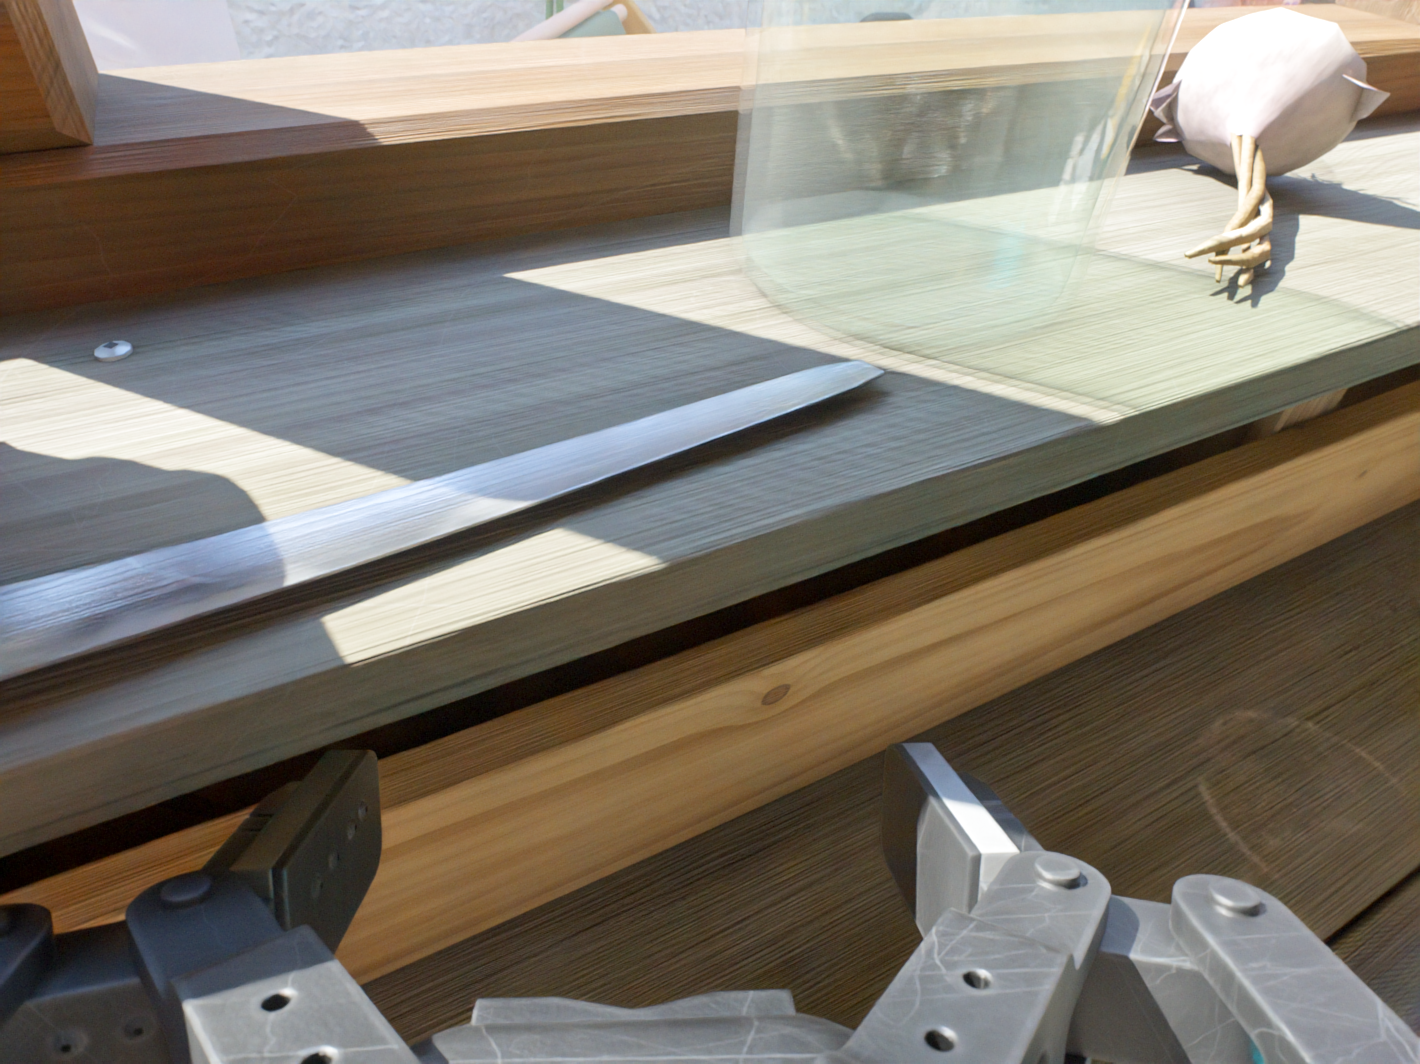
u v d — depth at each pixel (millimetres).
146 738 90
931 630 290
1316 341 169
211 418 130
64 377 137
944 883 116
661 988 269
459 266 173
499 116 171
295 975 75
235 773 99
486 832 240
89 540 109
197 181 152
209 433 127
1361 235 215
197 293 160
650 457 123
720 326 160
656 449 126
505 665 109
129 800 94
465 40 1760
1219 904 94
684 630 378
